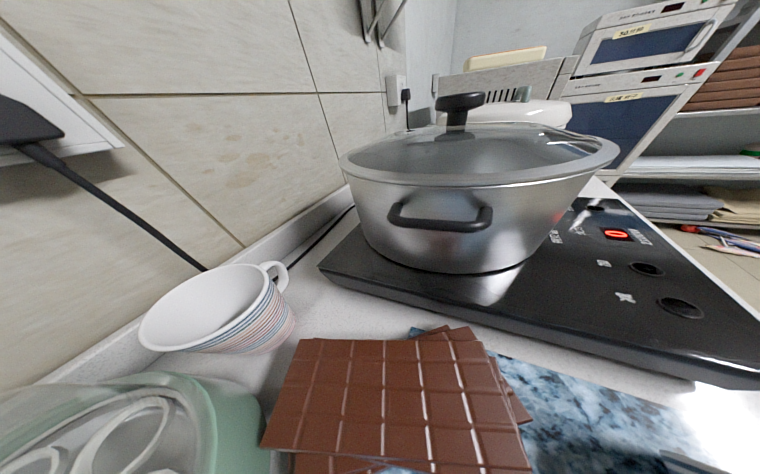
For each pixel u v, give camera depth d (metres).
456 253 0.174
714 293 0.159
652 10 0.726
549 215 0.150
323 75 0.355
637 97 0.843
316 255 0.337
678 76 0.769
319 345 0.166
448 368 0.142
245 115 0.254
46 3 0.131
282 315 0.195
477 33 1.145
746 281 0.920
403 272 0.215
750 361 0.121
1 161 0.113
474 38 1.163
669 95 0.812
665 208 1.175
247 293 0.224
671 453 0.103
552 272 0.194
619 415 0.140
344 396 0.135
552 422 0.141
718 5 0.679
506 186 0.116
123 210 0.148
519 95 0.423
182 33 0.189
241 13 0.227
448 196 0.131
